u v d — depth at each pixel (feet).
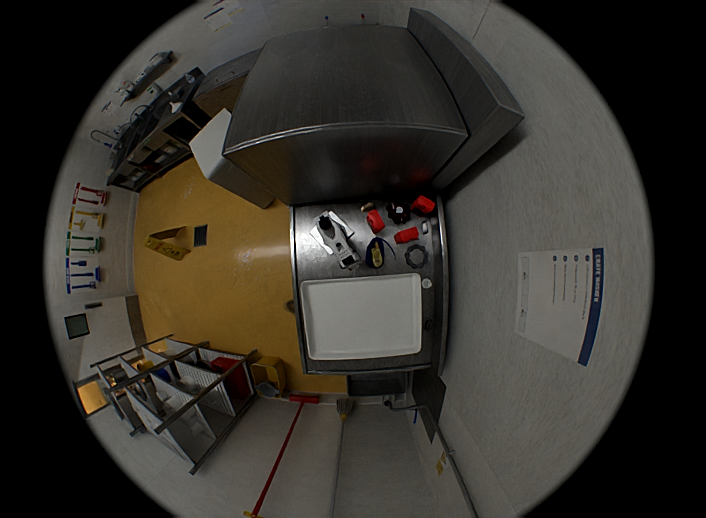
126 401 1.942
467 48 0.564
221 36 1.518
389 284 2.651
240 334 5.812
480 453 1.047
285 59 1.066
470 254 1.975
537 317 0.906
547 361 0.714
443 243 2.288
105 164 2.643
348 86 1.047
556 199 0.667
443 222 2.282
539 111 0.496
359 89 1.044
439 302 2.434
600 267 0.348
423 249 2.572
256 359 5.802
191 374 3.840
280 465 2.500
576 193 0.474
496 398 1.200
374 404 5.040
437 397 2.671
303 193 2.257
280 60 1.069
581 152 0.313
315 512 1.255
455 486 1.078
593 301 0.393
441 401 2.476
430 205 2.183
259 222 5.692
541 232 0.873
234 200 5.732
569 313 0.592
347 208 2.669
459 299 2.282
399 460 2.678
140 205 6.124
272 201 5.658
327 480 2.203
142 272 6.141
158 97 2.474
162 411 2.612
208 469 1.616
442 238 2.288
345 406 4.597
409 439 3.327
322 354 2.685
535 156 0.743
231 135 1.101
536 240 0.936
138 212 6.139
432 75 1.003
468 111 0.914
